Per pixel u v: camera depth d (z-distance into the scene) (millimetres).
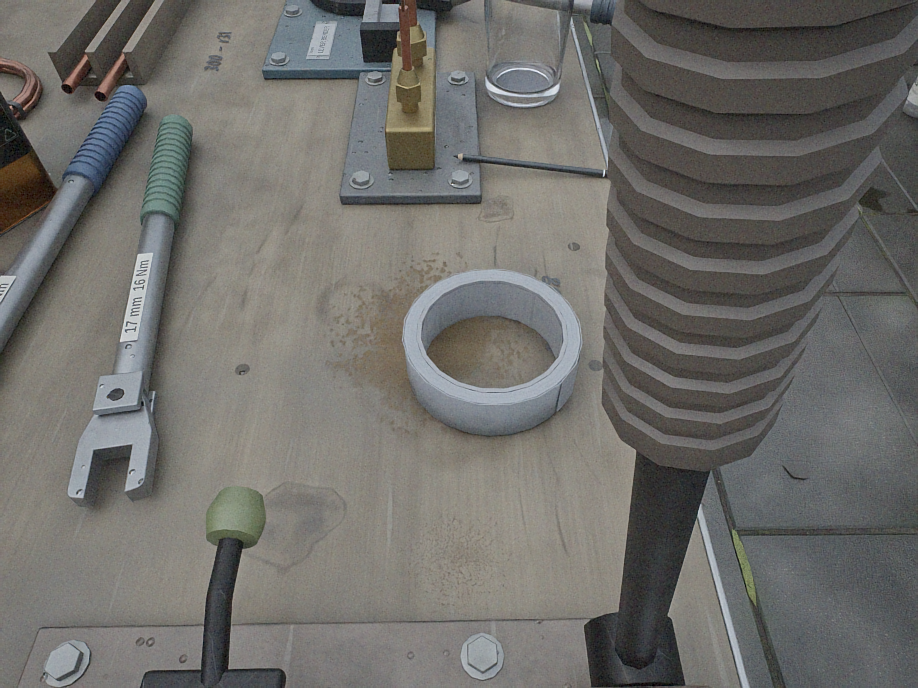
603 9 578
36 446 338
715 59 52
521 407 324
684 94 55
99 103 547
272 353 377
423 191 459
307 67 566
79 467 311
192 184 477
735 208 61
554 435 343
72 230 445
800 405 1393
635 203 67
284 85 566
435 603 288
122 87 518
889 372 1449
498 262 426
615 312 85
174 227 436
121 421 327
